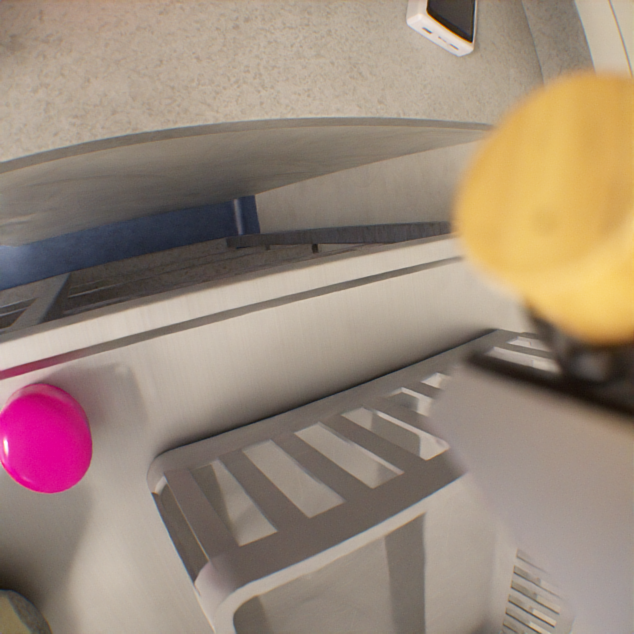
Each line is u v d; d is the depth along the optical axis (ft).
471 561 1.145
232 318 0.709
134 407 0.643
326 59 0.829
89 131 0.631
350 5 0.835
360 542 0.427
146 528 0.669
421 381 0.812
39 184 0.922
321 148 1.420
